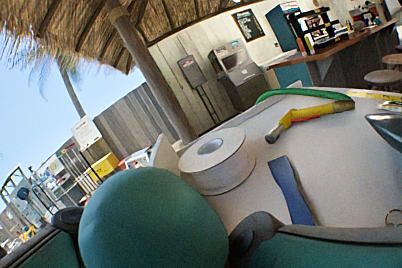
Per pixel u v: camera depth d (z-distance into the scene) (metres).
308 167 0.220
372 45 1.111
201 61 3.330
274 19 2.893
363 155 0.161
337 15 3.277
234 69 2.870
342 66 1.130
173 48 3.164
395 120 0.106
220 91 3.576
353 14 2.598
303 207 0.160
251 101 2.917
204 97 3.565
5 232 4.093
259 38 3.324
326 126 0.272
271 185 0.237
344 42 0.834
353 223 0.106
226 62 2.839
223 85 3.421
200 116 3.674
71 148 3.450
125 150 3.978
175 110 1.513
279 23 2.846
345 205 0.130
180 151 0.544
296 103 0.447
